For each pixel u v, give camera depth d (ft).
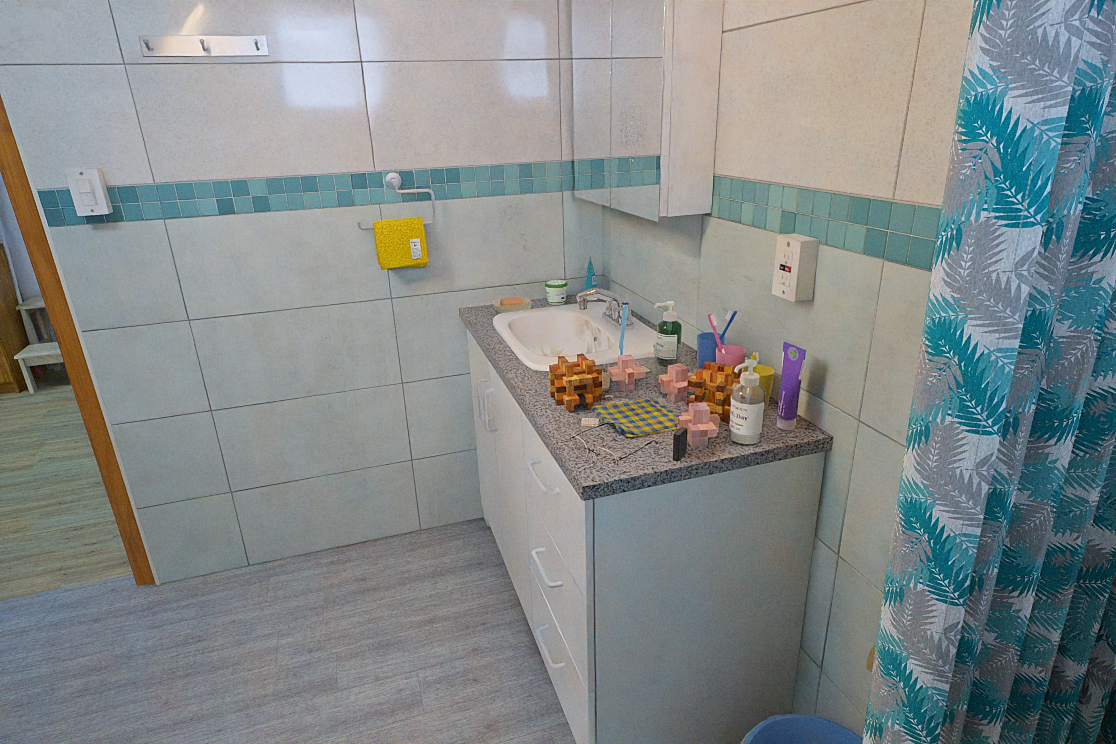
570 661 4.801
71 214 5.974
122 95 5.789
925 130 3.290
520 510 5.786
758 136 4.568
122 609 7.061
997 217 1.552
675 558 4.271
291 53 6.058
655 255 6.347
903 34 3.337
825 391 4.275
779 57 4.249
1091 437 1.954
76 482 9.607
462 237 7.102
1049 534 1.962
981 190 1.553
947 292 1.658
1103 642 2.362
